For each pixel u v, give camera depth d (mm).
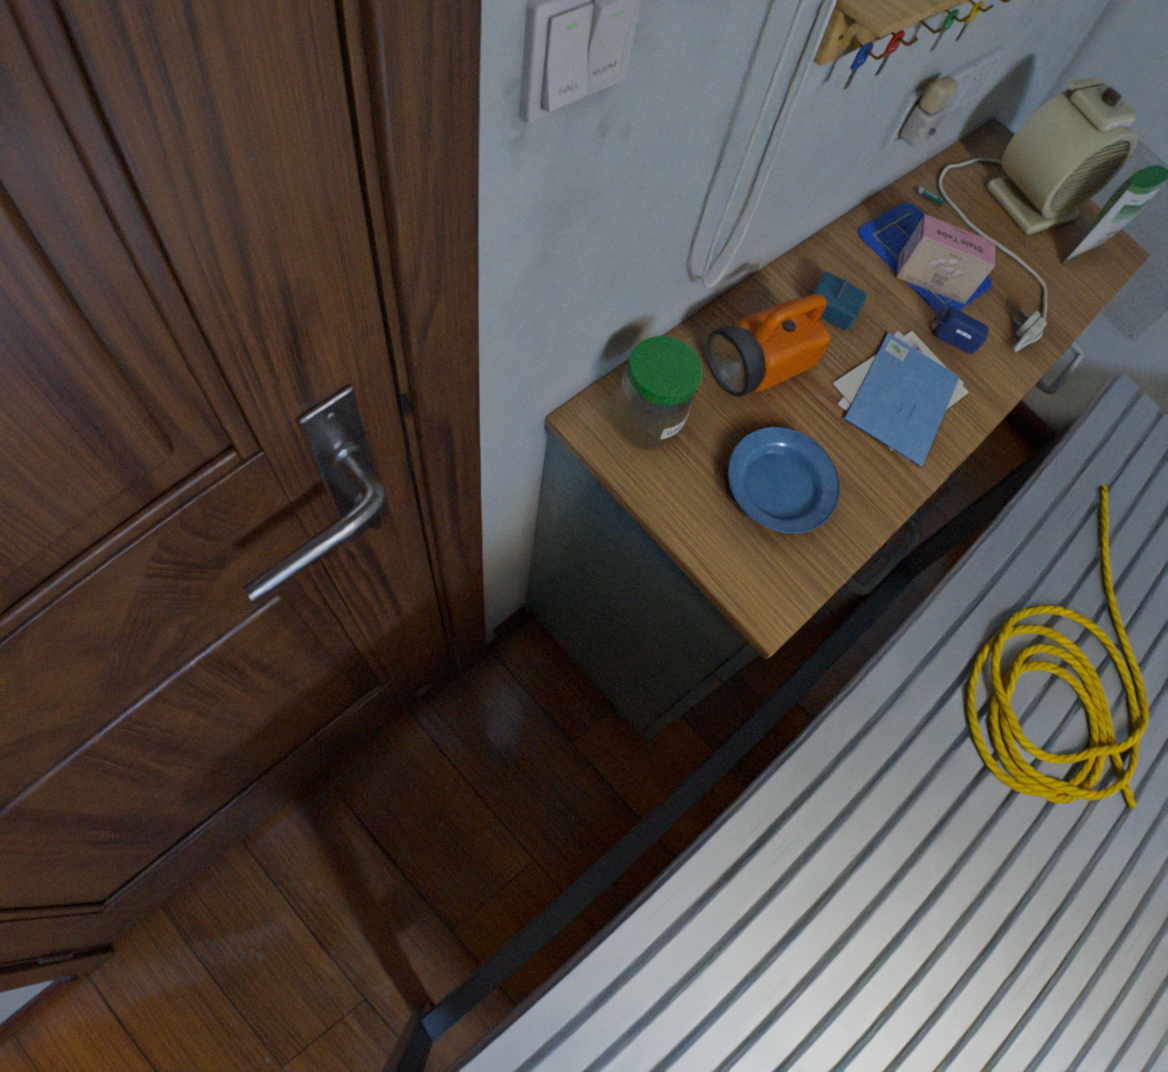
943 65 895
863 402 960
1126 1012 669
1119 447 927
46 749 627
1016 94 1229
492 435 837
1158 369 1569
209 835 1209
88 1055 1201
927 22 763
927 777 751
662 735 1582
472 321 604
